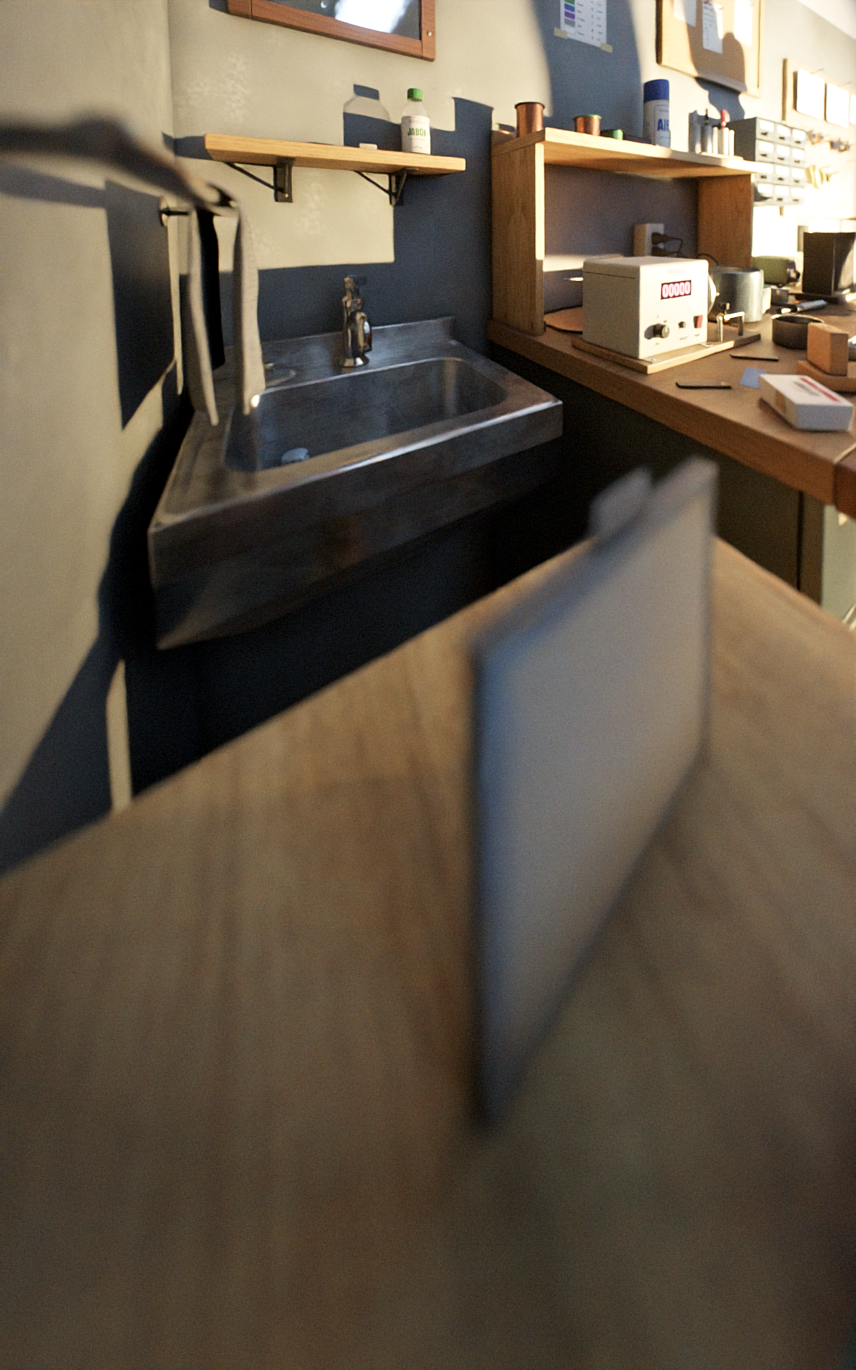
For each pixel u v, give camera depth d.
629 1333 0.089
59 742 0.224
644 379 0.517
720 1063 0.117
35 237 0.218
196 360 0.360
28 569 0.201
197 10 0.579
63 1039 0.121
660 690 0.159
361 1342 0.088
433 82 0.777
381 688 0.214
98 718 0.273
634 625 0.146
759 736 0.193
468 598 0.860
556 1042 0.121
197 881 0.151
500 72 0.858
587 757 0.130
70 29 0.267
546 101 0.927
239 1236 0.098
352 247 0.706
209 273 0.394
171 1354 0.087
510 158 0.783
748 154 1.176
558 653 0.120
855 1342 0.088
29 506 0.204
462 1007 0.126
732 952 0.135
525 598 0.119
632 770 0.148
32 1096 0.113
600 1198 0.101
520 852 0.112
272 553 0.346
